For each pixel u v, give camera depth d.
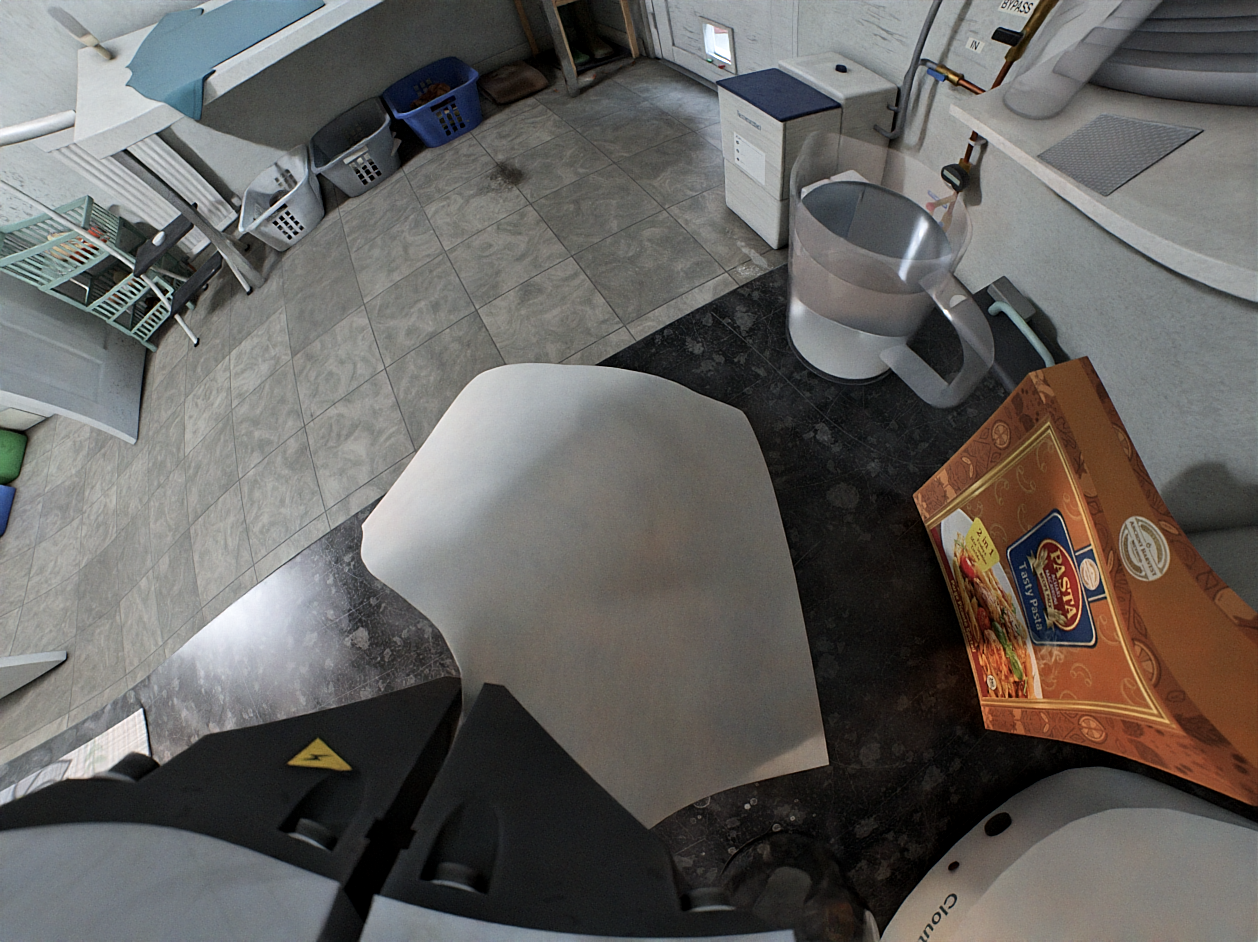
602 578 0.159
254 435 1.530
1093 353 0.896
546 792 0.067
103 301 1.673
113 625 1.438
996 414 0.159
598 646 0.153
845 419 0.271
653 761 0.195
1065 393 0.128
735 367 0.292
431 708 0.086
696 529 0.241
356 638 0.278
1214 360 0.670
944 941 0.136
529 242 1.558
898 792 0.207
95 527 1.641
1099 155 0.514
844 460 0.264
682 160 1.582
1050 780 0.173
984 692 0.206
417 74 1.821
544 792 0.066
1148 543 0.108
